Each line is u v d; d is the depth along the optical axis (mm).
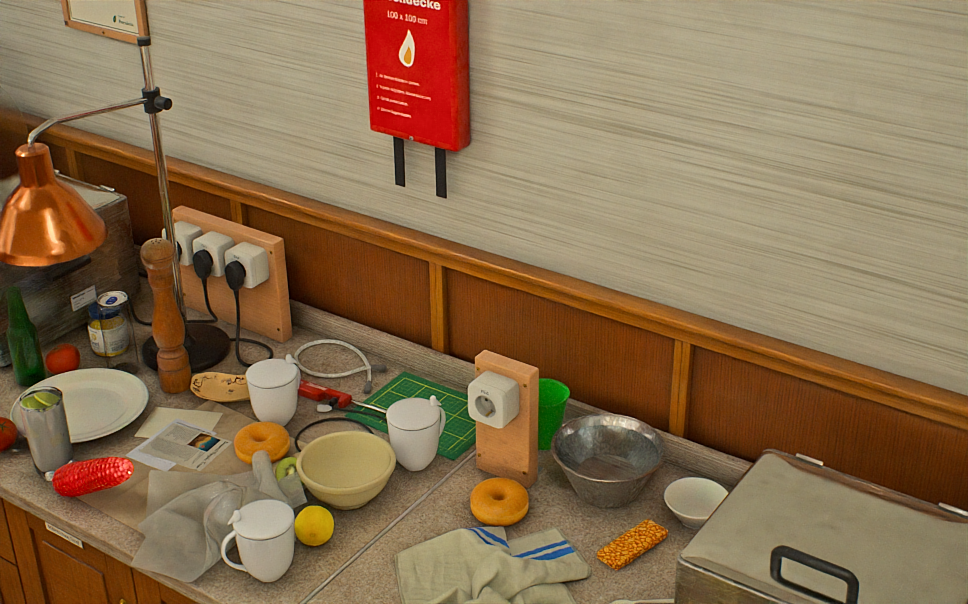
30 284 2453
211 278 2593
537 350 2303
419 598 1902
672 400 2153
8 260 2090
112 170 2802
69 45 2723
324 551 1999
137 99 2247
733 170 1937
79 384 2399
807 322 1970
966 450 1896
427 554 1978
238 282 2443
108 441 2262
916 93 1732
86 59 2710
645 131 1998
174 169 2626
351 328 2512
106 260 2598
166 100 2254
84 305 2580
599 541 2013
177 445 2244
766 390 2056
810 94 1819
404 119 2209
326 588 1926
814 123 1833
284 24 2344
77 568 2167
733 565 1647
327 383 2418
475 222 2273
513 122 2137
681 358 2108
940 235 1793
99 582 2142
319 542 1987
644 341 2157
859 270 1885
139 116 2685
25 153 2071
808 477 1801
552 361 2293
